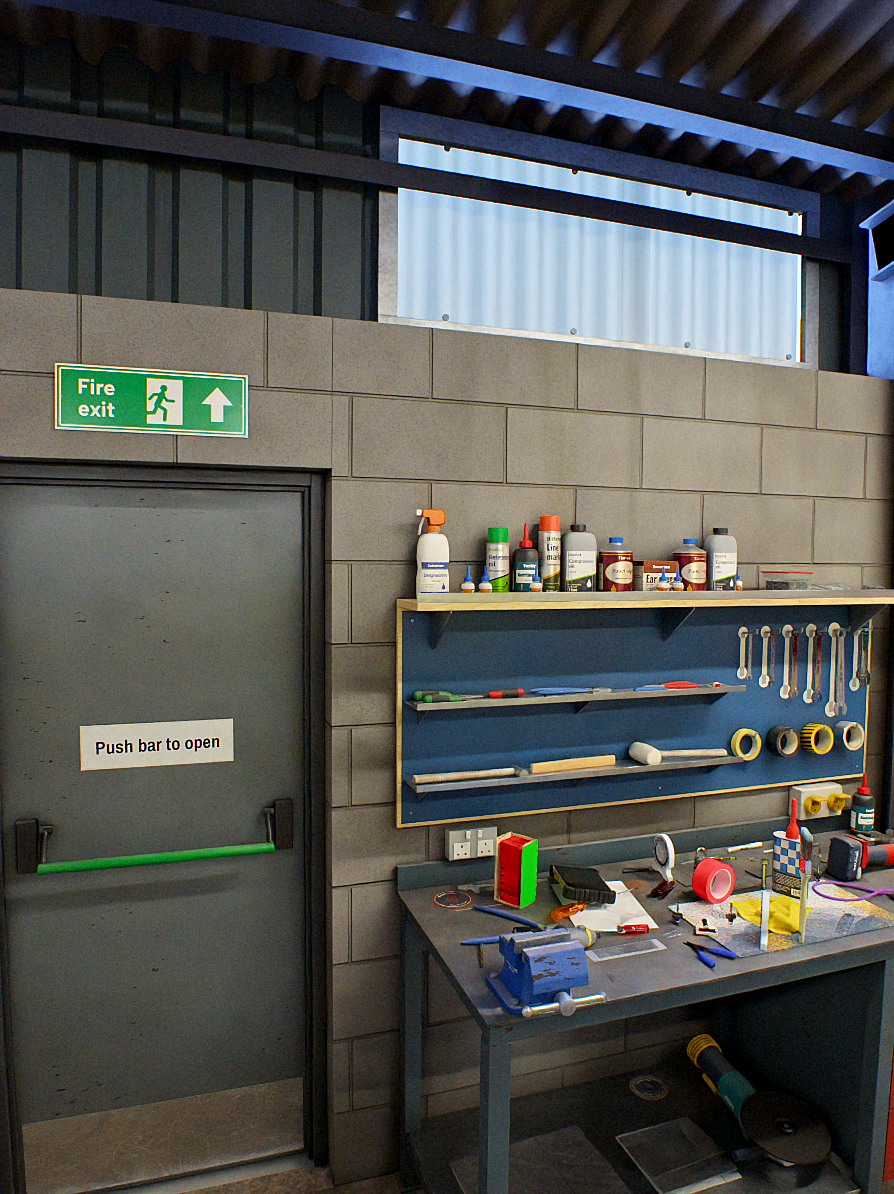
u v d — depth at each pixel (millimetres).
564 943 1615
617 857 2455
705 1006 2628
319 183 2312
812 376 2630
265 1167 2310
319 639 2247
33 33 1998
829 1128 2174
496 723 2306
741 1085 2271
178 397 2000
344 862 2205
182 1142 2251
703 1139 2192
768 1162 2103
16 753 2065
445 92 2339
